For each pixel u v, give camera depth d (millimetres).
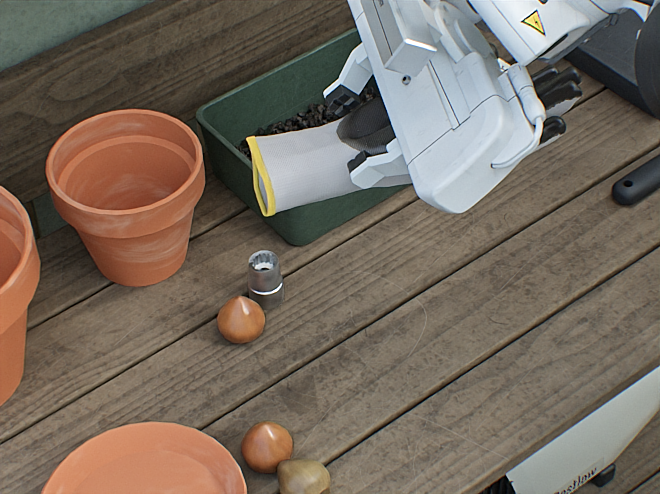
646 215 1311
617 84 1412
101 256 1243
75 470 1123
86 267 1291
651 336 1213
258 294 1235
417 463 1132
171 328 1237
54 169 1226
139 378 1201
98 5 1324
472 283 1261
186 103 1405
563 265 1272
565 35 861
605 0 873
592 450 1769
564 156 1369
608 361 1196
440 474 1124
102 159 1277
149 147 1278
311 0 1434
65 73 1288
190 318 1244
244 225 1320
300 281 1270
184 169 1262
